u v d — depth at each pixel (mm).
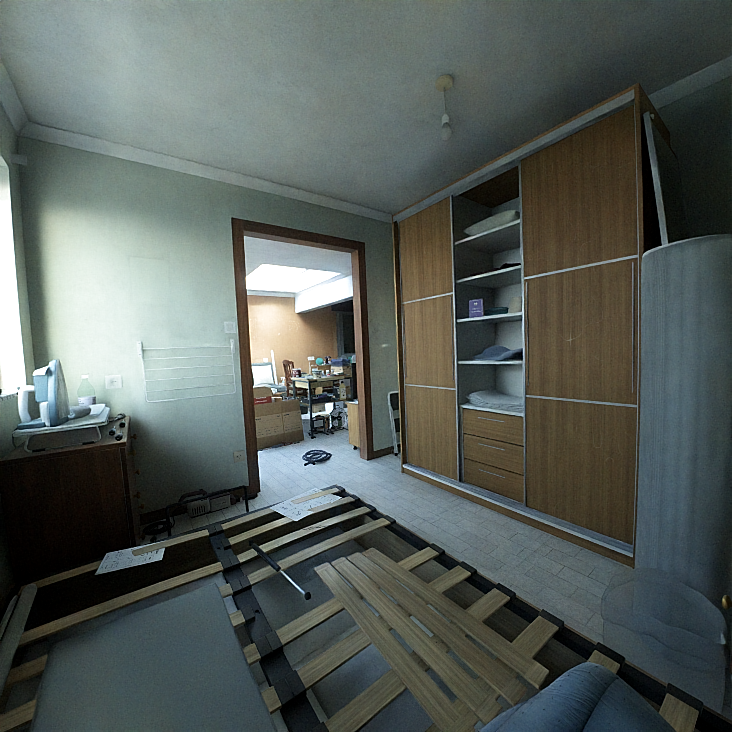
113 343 1958
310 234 2714
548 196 1700
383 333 3226
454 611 882
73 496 1261
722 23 1246
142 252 2032
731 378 880
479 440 2222
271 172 2327
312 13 1205
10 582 1182
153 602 1160
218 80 1495
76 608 1189
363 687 934
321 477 2768
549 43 1362
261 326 6995
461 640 790
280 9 1182
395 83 1570
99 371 1921
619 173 1437
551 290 1729
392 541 1459
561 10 1214
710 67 1464
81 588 1198
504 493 2091
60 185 1781
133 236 2001
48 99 1514
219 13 1181
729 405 885
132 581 1297
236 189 2361
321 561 1570
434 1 1177
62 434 1534
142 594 997
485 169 1931
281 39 1307
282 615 1245
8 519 1146
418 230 2492
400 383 2735
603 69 1501
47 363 1777
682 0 1160
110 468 1332
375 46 1362
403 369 2746
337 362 6615
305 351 7628
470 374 2425
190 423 2227
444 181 2568
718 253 867
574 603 1292
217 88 1542
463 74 1527
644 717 393
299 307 7255
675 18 1235
